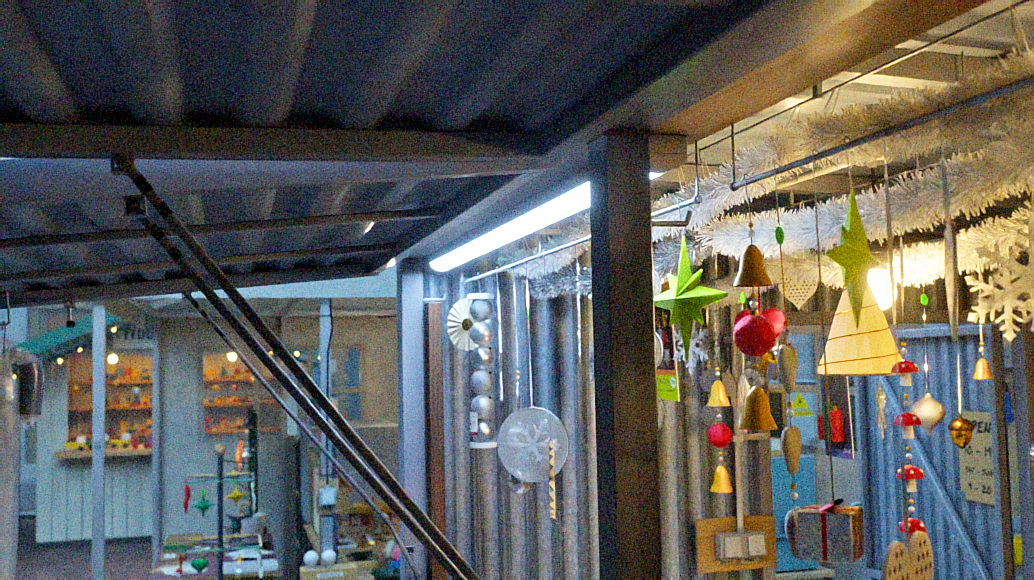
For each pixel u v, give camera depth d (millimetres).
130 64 874
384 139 1155
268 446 8032
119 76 930
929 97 1046
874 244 1741
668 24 825
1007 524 3273
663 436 2959
